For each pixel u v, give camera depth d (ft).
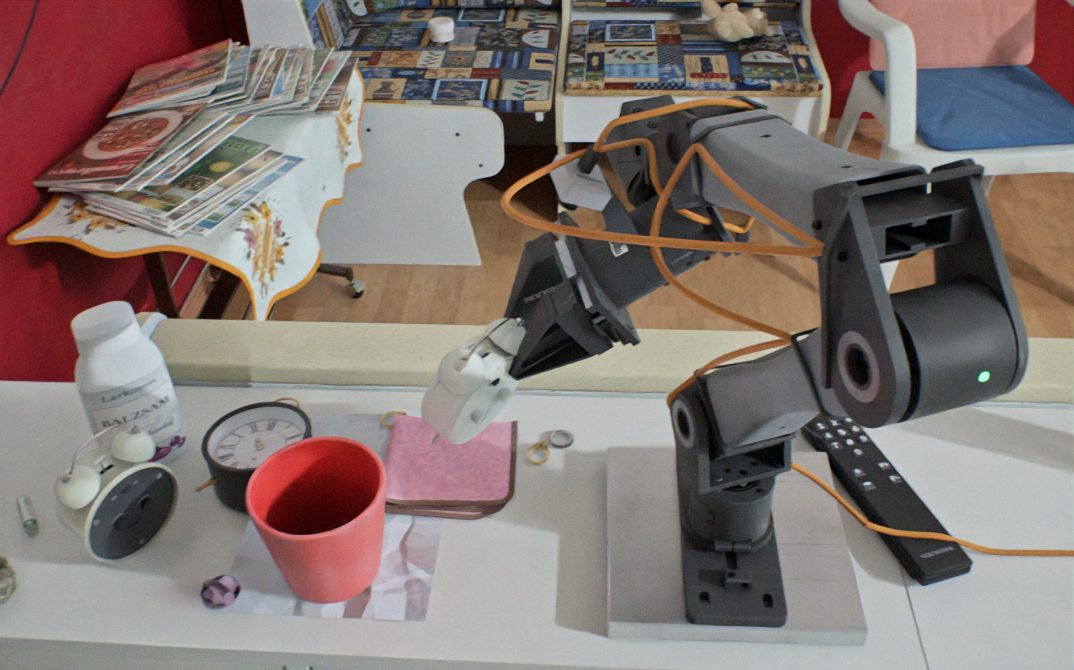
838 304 1.739
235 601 2.695
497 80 8.031
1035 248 8.663
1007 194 9.384
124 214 5.648
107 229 5.595
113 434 2.946
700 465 2.513
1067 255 8.568
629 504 2.858
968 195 1.716
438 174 8.153
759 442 2.523
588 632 2.596
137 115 6.422
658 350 3.384
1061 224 8.956
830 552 2.704
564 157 2.353
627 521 2.808
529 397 3.319
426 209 8.355
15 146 5.694
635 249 2.552
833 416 1.946
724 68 8.104
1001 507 2.892
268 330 3.523
